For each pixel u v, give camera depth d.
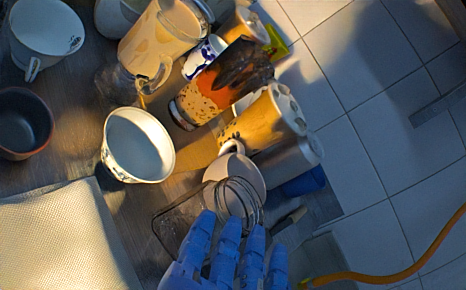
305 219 0.620
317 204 0.665
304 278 0.626
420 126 0.549
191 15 0.343
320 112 0.671
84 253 0.242
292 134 0.446
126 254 0.288
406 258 0.575
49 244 0.234
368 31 0.591
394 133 0.582
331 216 0.648
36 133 0.273
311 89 0.678
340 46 0.630
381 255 0.608
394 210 0.591
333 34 0.636
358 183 0.633
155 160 0.354
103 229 0.265
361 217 0.633
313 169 0.625
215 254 0.180
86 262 0.239
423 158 0.550
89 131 0.338
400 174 0.580
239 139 0.475
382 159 0.600
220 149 0.470
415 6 0.522
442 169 0.527
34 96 0.260
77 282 0.228
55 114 0.312
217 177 0.393
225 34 0.540
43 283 0.212
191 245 0.167
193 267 0.150
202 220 0.192
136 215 0.333
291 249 0.529
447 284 0.510
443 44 0.499
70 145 0.310
